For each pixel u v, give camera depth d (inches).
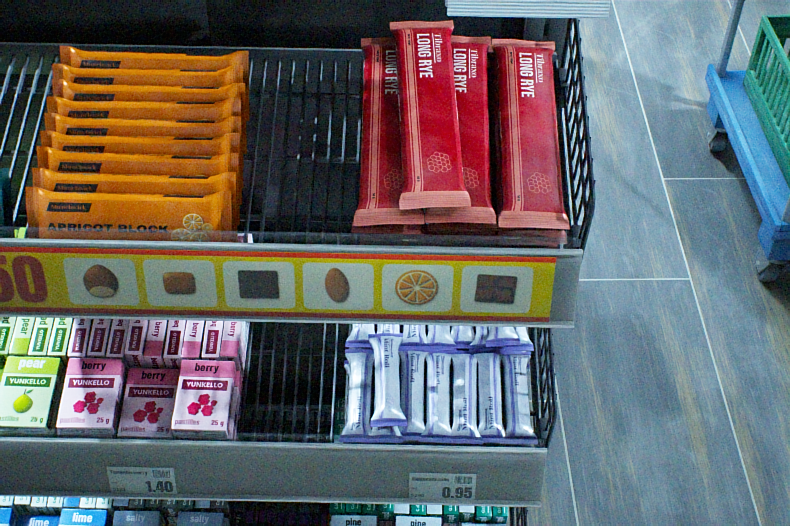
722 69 95.95
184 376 42.25
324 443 41.18
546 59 37.17
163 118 36.79
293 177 45.47
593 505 76.26
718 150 100.67
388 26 40.35
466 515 50.29
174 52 40.29
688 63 111.20
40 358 42.65
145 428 41.80
